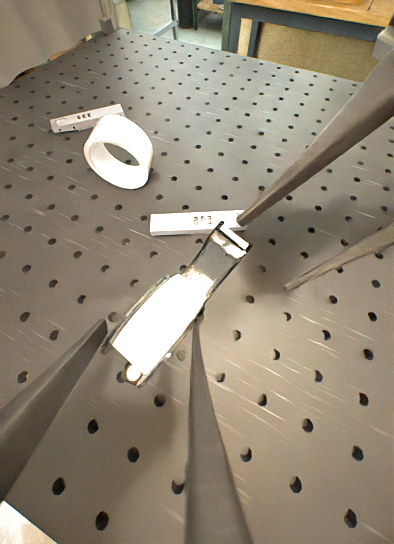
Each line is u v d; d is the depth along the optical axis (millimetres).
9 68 471
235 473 182
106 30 597
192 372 82
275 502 174
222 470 51
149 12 3021
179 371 217
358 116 84
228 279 263
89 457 186
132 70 510
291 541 164
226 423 198
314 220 306
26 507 171
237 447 190
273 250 283
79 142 382
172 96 455
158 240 289
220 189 333
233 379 214
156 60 530
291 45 994
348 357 224
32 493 175
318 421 199
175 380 213
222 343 229
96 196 330
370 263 275
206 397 71
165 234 286
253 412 202
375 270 271
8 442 59
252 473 182
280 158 367
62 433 193
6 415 62
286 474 182
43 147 375
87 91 461
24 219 303
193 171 350
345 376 216
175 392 208
